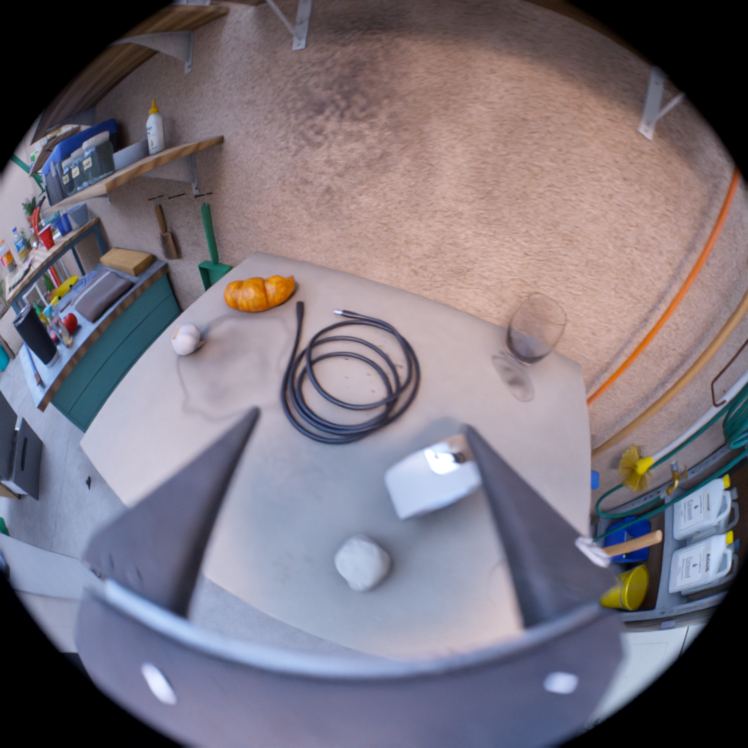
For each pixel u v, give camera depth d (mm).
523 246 363
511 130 237
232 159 396
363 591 220
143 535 52
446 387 385
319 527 258
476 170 306
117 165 306
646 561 580
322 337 417
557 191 273
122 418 288
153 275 675
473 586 226
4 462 334
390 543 255
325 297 475
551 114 190
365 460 311
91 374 543
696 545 266
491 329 474
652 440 486
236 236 551
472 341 448
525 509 83
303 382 365
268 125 329
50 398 380
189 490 74
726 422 247
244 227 525
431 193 360
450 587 226
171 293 802
